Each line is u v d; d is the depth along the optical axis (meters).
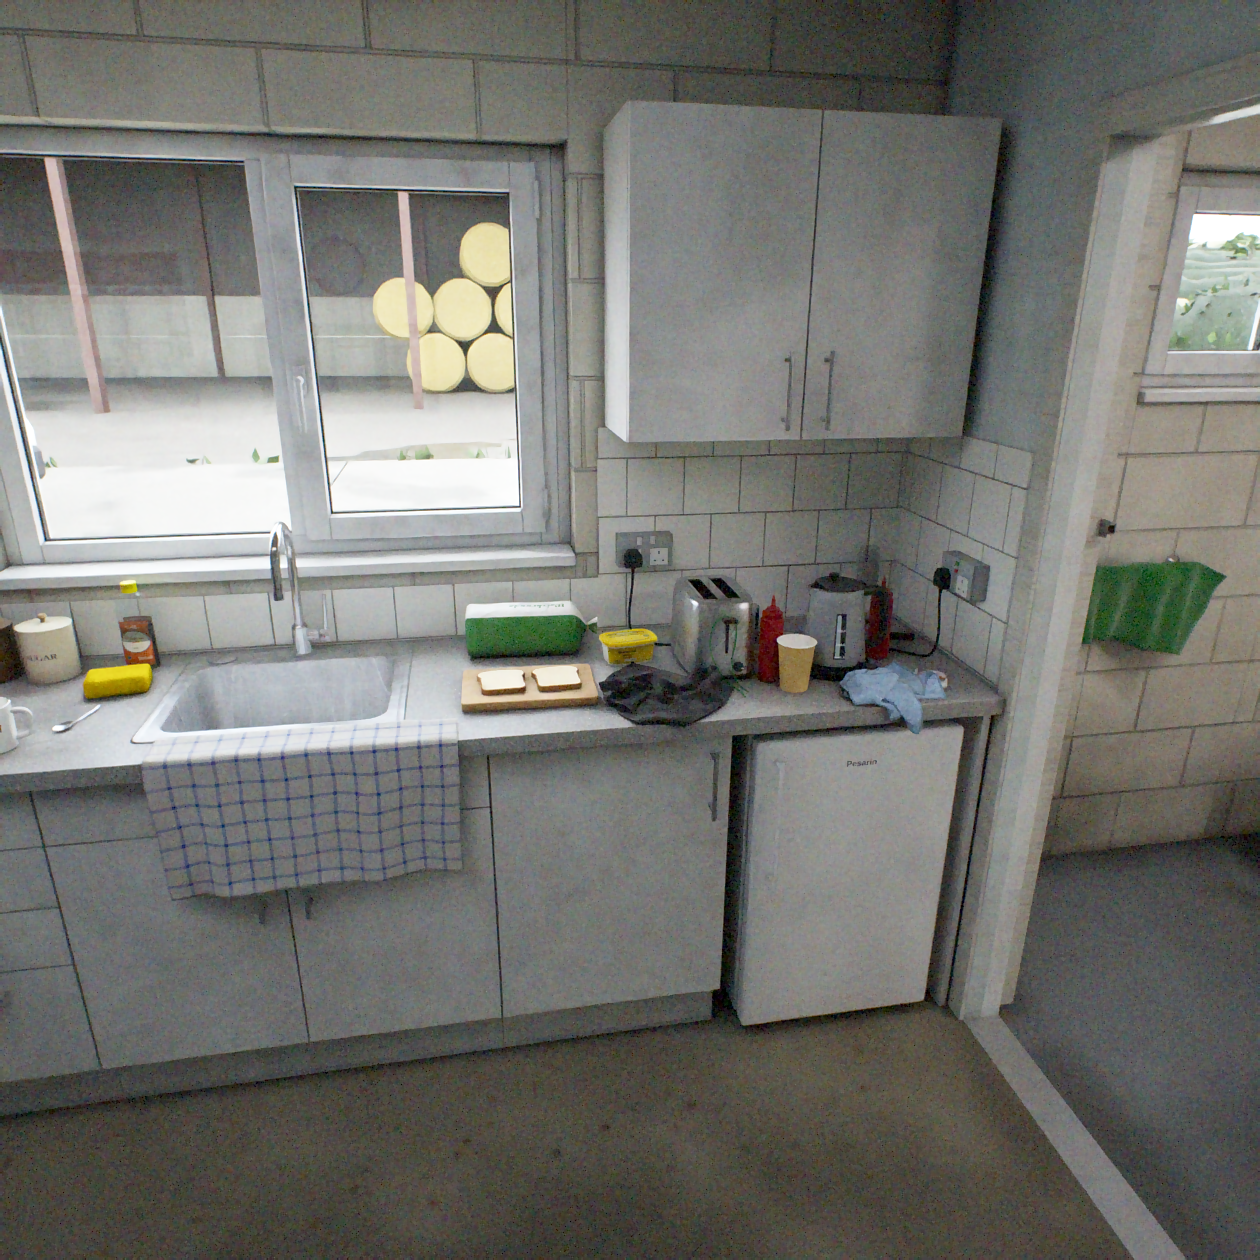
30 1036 1.927
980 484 2.116
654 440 1.987
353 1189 1.887
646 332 1.905
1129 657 2.837
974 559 2.144
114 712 1.944
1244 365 2.648
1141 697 2.900
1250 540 2.770
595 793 1.979
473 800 1.929
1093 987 2.465
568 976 2.136
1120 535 2.678
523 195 2.142
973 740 2.150
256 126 1.936
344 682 2.259
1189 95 1.452
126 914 1.871
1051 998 2.425
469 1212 1.840
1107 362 1.793
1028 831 2.172
